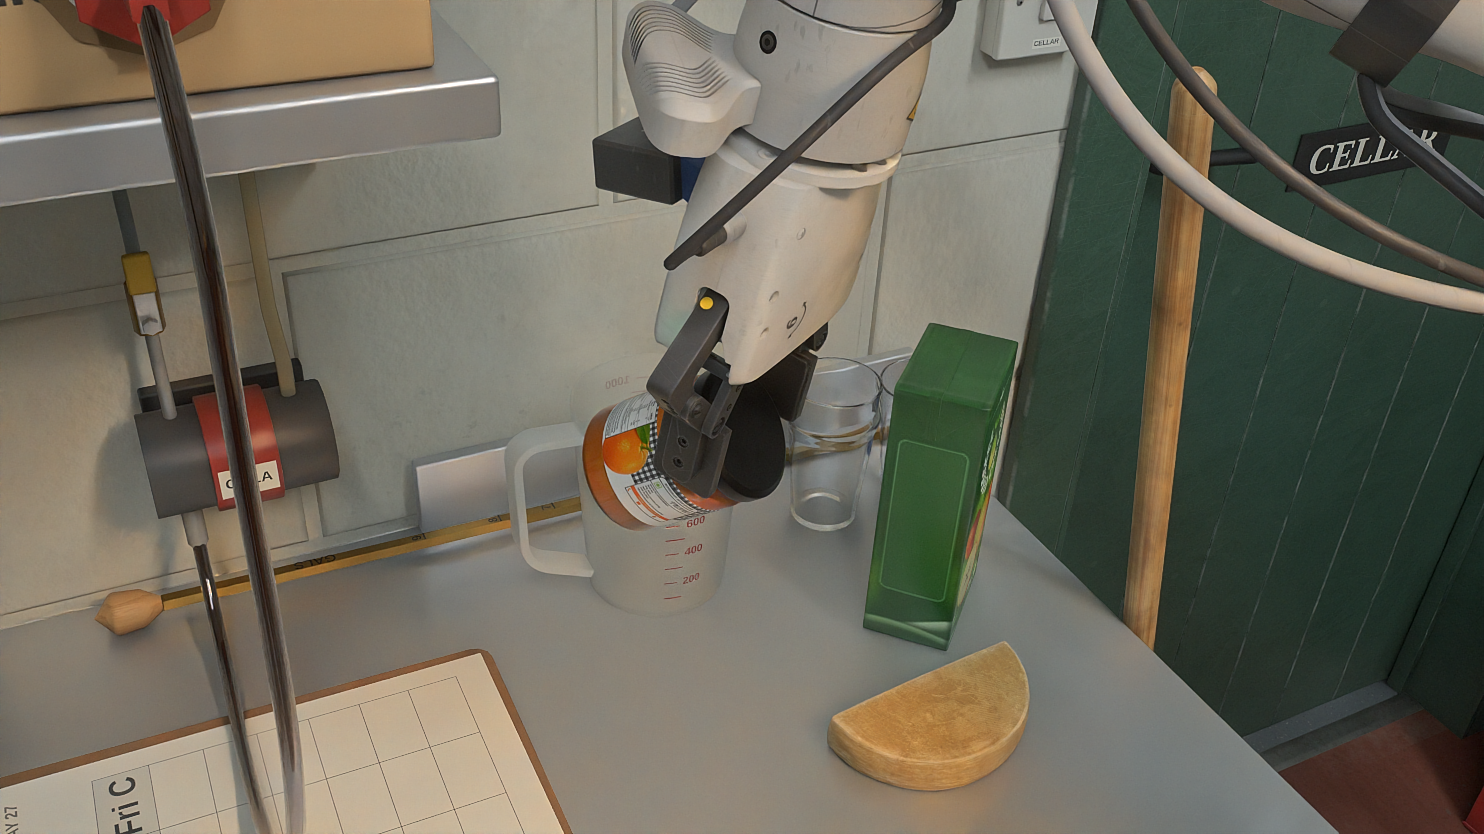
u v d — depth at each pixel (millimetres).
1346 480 1826
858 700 887
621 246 967
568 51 873
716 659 911
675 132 486
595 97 899
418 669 886
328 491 965
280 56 482
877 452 1117
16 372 822
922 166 1056
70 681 866
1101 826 811
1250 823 818
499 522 998
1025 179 1108
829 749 851
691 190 579
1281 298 1551
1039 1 989
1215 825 816
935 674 867
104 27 425
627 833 790
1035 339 1195
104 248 805
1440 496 1969
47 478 866
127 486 894
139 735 832
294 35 480
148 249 817
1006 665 878
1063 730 874
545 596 954
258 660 890
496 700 865
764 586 974
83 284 811
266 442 835
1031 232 1143
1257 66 1338
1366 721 2137
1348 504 1862
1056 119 1090
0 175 448
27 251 786
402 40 498
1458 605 2069
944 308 1144
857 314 1102
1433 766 2069
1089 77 399
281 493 861
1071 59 1065
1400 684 2187
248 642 903
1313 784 2028
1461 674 2091
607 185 592
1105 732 874
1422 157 430
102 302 825
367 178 856
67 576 908
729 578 980
